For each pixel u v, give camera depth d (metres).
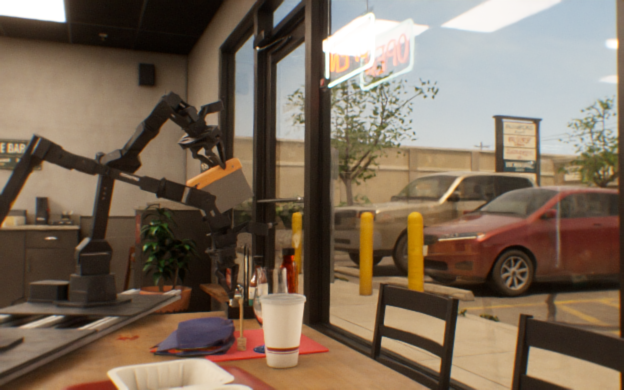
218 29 5.024
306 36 3.032
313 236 2.946
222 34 4.869
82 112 6.122
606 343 1.118
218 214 1.230
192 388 0.844
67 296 1.718
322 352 1.264
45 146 1.140
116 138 6.241
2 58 5.857
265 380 1.050
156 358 1.204
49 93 6.009
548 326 1.256
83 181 6.108
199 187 1.489
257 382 0.965
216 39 5.096
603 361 1.125
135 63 6.334
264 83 3.916
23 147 5.893
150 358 1.204
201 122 1.477
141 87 6.351
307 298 2.954
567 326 1.212
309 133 2.967
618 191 1.236
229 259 1.240
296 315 1.139
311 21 2.973
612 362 1.103
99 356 1.218
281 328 1.129
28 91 5.937
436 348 1.607
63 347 1.235
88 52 6.159
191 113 1.435
